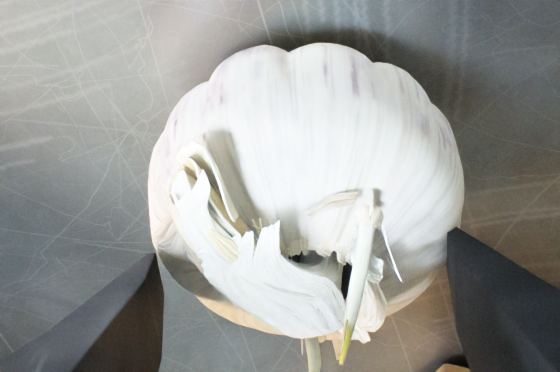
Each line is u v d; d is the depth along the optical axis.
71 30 0.237
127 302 0.211
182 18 0.235
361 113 0.216
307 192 0.216
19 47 0.240
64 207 0.270
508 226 0.274
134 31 0.237
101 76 0.245
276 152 0.214
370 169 0.216
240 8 0.233
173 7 0.233
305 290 0.217
